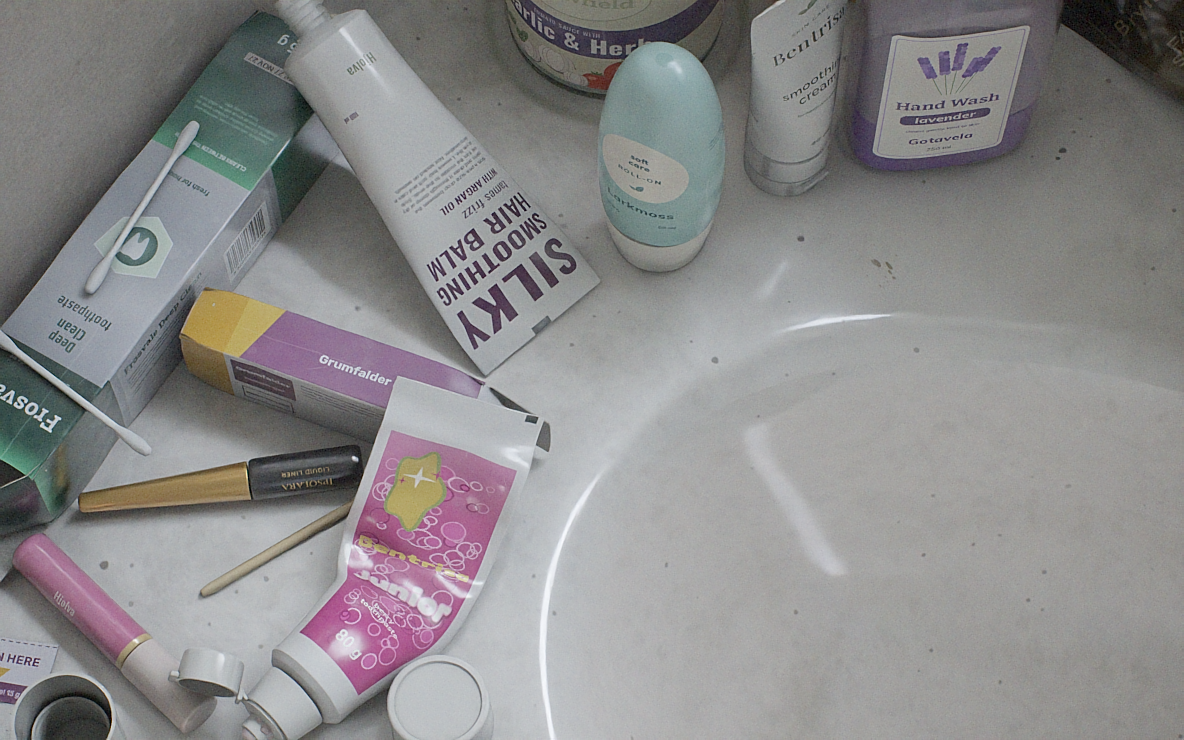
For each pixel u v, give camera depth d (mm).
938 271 964
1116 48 996
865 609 1006
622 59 967
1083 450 974
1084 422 966
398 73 924
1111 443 970
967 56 910
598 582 927
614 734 918
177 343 936
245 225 940
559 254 955
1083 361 953
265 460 917
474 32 1010
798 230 971
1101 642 1013
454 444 892
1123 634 1011
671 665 958
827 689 1004
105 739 885
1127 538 993
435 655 877
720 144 899
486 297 944
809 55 911
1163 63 981
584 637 917
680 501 952
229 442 935
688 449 947
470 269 941
